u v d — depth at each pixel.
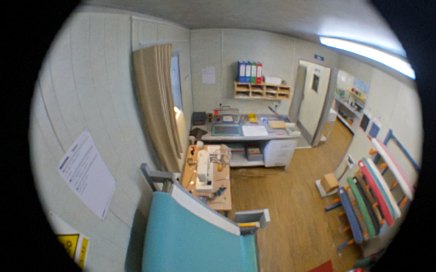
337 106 4.816
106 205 0.378
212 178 1.651
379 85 1.068
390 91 0.851
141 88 0.655
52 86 0.129
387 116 0.998
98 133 0.396
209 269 0.565
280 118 2.709
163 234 0.470
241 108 2.672
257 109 2.692
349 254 0.966
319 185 2.292
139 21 0.516
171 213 0.597
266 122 2.522
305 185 2.419
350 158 1.863
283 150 2.441
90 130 0.346
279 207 2.104
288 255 1.364
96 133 0.383
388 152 0.903
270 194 2.333
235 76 2.325
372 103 1.317
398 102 0.723
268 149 2.482
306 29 0.980
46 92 0.110
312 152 3.175
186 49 1.786
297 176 2.619
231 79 2.354
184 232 0.610
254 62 2.067
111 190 0.441
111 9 0.251
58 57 0.117
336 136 3.733
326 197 2.110
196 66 2.193
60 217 0.117
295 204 2.112
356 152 1.790
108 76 0.419
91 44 0.248
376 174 1.088
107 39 0.329
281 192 2.349
